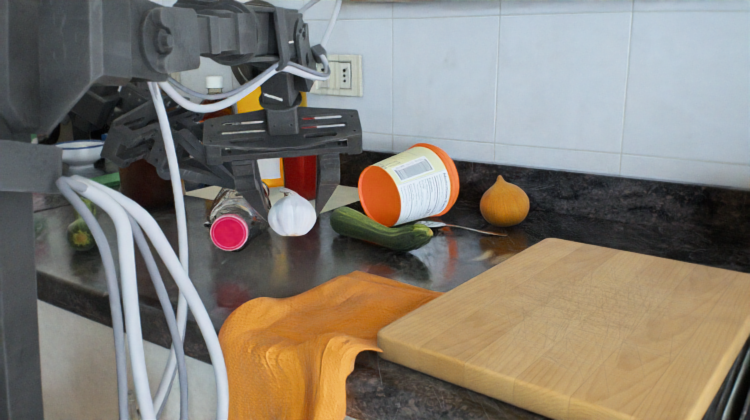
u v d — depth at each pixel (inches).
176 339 11.65
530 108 42.44
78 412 34.02
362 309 26.60
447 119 45.86
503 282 27.57
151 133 26.91
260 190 27.35
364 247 35.29
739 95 35.86
